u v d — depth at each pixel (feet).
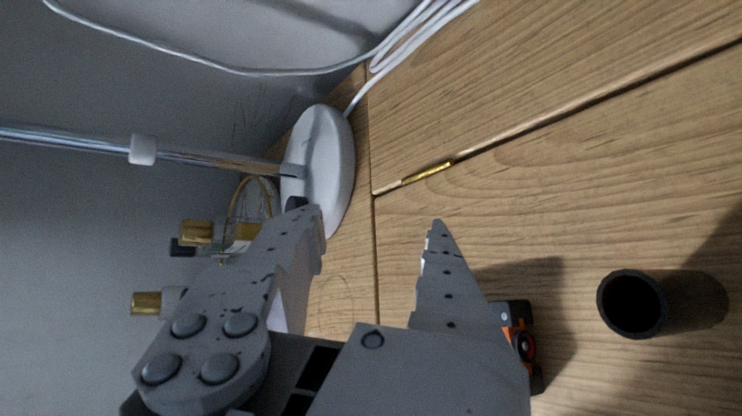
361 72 1.247
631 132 0.588
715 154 0.505
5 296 1.726
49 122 1.818
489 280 0.767
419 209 0.955
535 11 0.746
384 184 1.083
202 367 0.226
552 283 0.663
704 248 0.504
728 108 0.499
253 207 1.757
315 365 0.273
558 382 0.638
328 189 1.214
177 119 1.850
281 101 1.739
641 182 0.570
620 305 0.459
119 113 1.770
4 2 1.135
